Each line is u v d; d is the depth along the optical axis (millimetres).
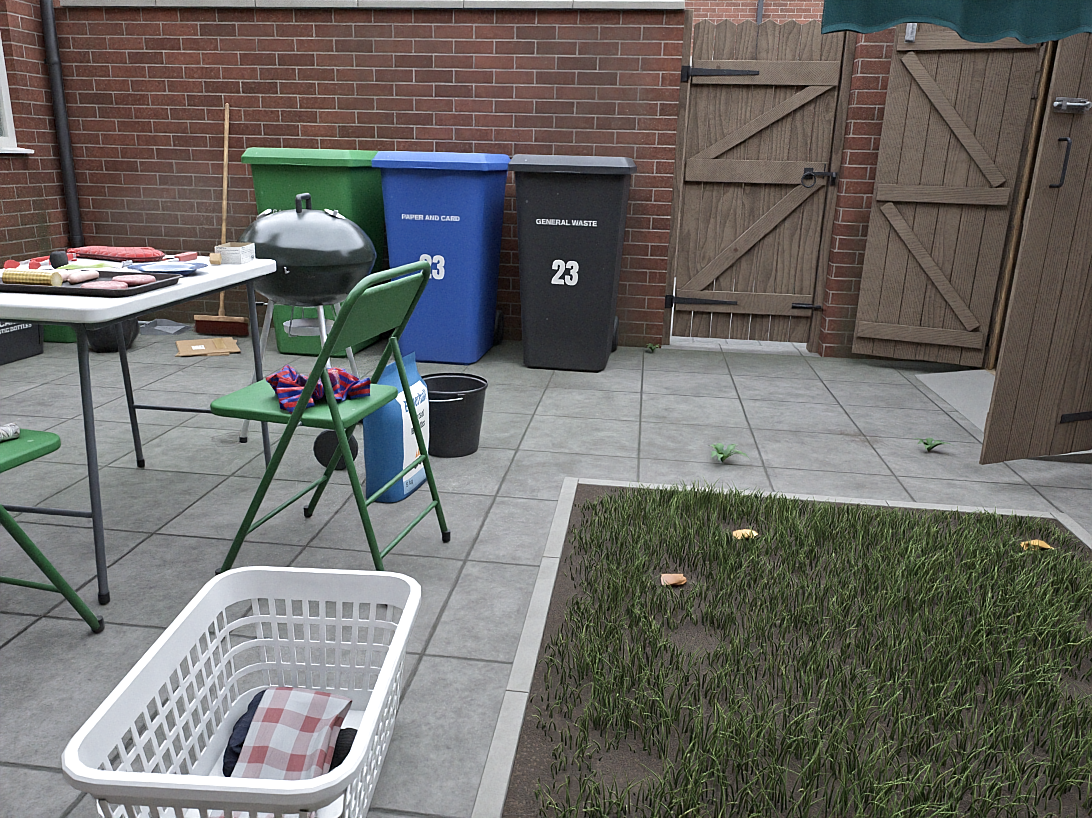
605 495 2687
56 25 4776
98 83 4838
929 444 3202
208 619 1493
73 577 2099
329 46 4609
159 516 2459
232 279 2300
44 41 4778
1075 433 2994
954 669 1689
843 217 4505
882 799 1349
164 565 2172
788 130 4534
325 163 4039
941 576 2186
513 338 4937
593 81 4479
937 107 4062
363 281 1798
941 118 4083
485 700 1667
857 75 4303
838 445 3241
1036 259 2692
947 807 1385
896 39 4075
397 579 1569
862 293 4430
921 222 4233
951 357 4335
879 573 2220
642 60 4418
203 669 1460
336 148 4761
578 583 2126
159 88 4799
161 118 4846
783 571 2139
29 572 2118
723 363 4515
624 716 1622
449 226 4087
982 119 4016
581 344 4197
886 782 1407
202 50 4706
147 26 4709
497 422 3411
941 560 2153
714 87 4523
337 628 1595
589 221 3988
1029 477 2957
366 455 2570
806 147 4546
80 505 2520
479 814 1370
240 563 2193
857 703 1610
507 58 4504
